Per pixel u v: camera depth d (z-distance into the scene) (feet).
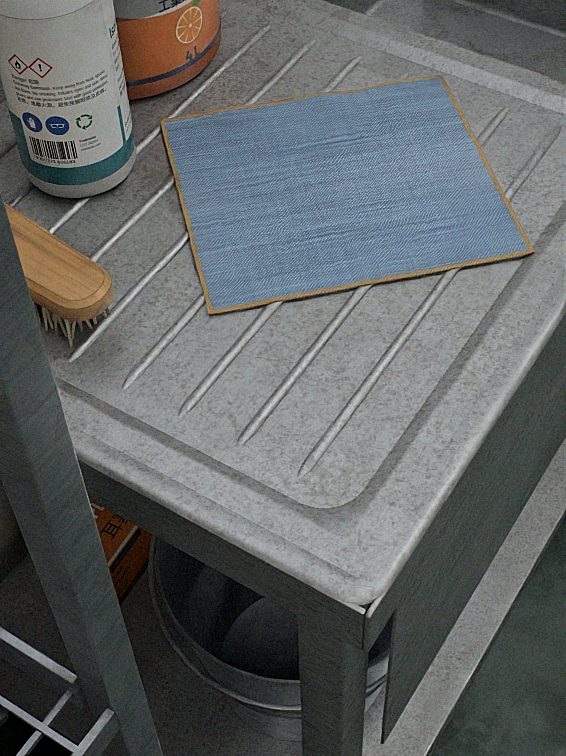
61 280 2.506
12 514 4.830
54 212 2.860
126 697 2.192
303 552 2.218
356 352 2.554
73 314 2.485
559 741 4.987
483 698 5.118
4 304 1.351
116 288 2.694
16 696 4.488
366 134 2.986
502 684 5.156
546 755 4.951
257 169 2.915
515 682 5.160
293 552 2.215
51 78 2.582
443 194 2.840
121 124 2.786
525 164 2.914
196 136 3.003
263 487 2.331
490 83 3.116
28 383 1.463
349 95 3.095
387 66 3.186
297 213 2.814
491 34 4.774
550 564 5.524
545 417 3.079
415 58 3.195
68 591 1.829
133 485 2.326
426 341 2.568
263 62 3.213
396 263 2.700
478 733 5.020
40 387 1.491
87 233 2.810
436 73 3.161
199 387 2.493
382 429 2.422
